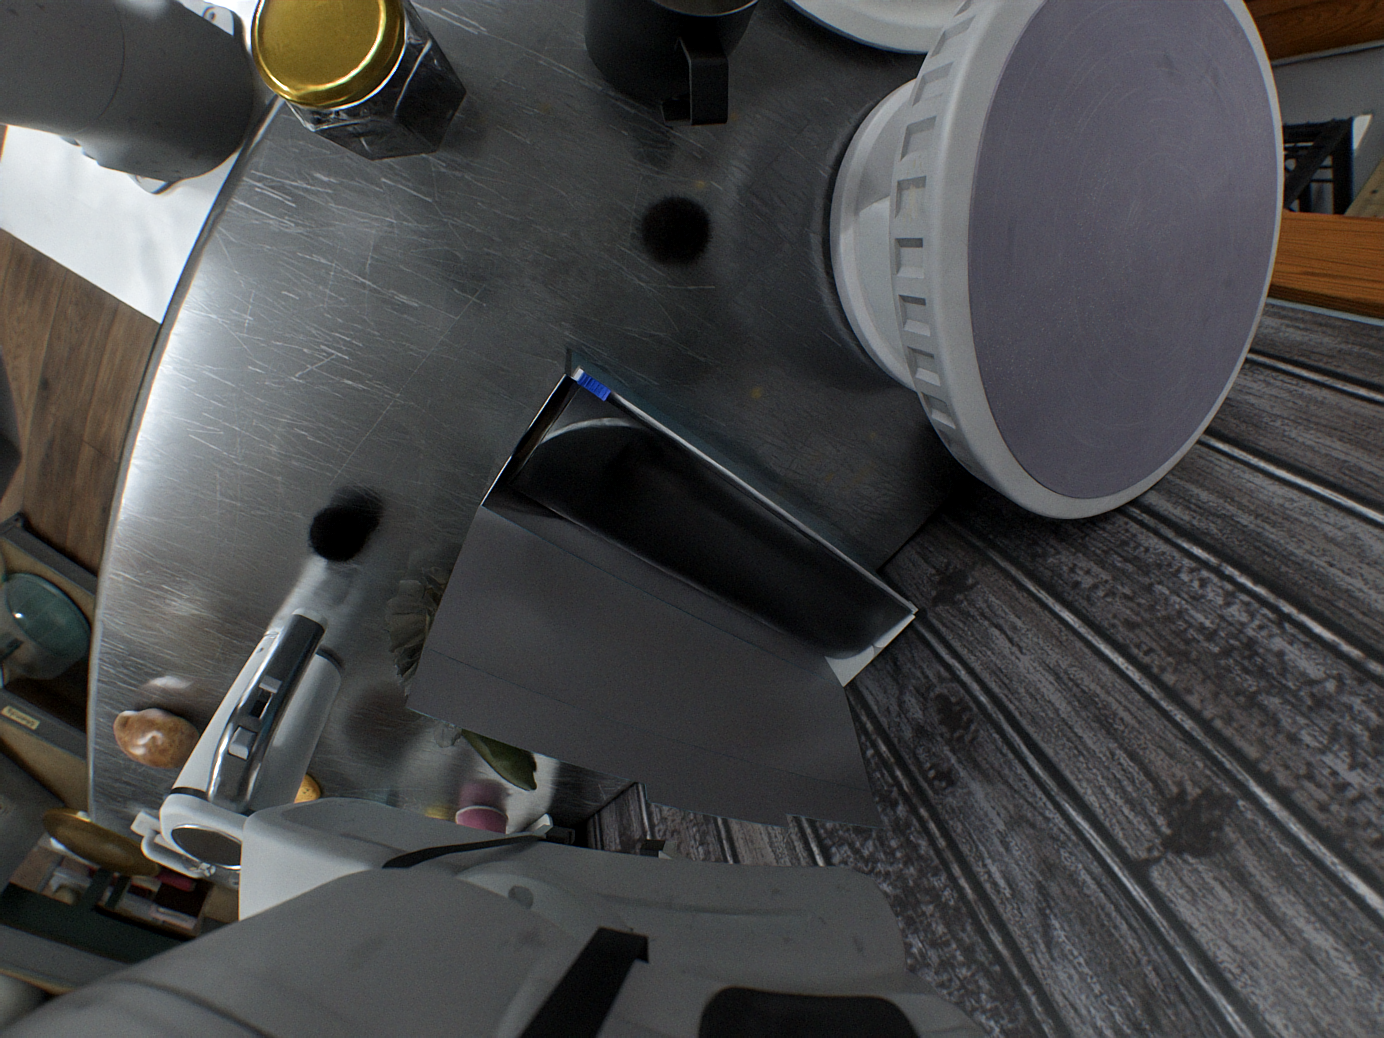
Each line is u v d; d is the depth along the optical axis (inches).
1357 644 6.14
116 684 13.37
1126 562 11.62
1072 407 8.47
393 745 17.53
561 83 8.97
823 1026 2.00
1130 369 8.35
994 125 5.62
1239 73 5.36
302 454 11.69
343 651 14.96
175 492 11.07
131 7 6.46
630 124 9.75
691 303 12.21
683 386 13.26
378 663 15.49
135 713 13.46
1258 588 8.41
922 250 6.97
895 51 9.08
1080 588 12.40
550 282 11.24
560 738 7.90
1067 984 7.32
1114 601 11.41
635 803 21.61
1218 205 6.78
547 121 9.36
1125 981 6.54
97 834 27.66
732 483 11.16
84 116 6.71
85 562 40.51
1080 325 7.59
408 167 9.14
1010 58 5.10
